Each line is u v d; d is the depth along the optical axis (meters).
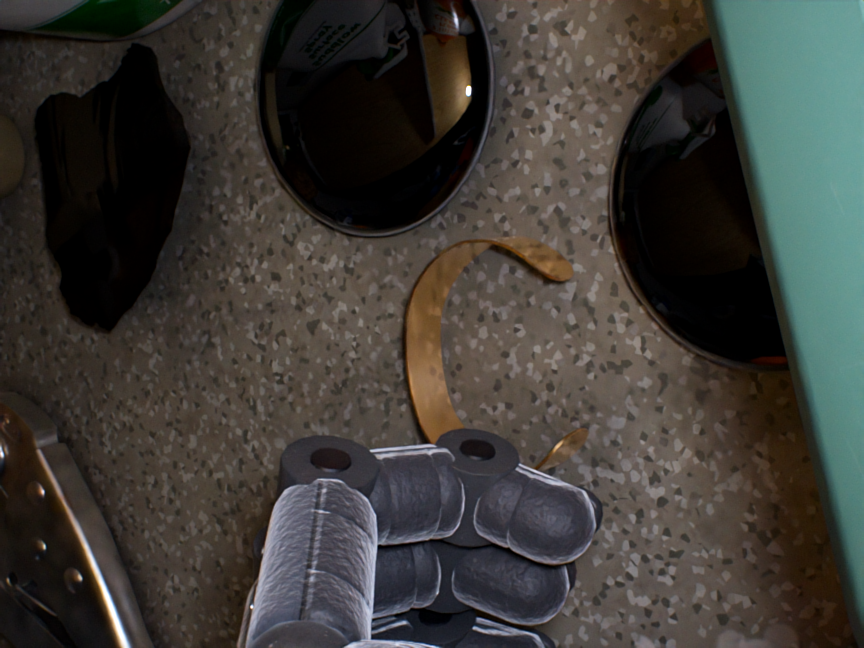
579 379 0.332
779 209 0.128
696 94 0.286
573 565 0.237
